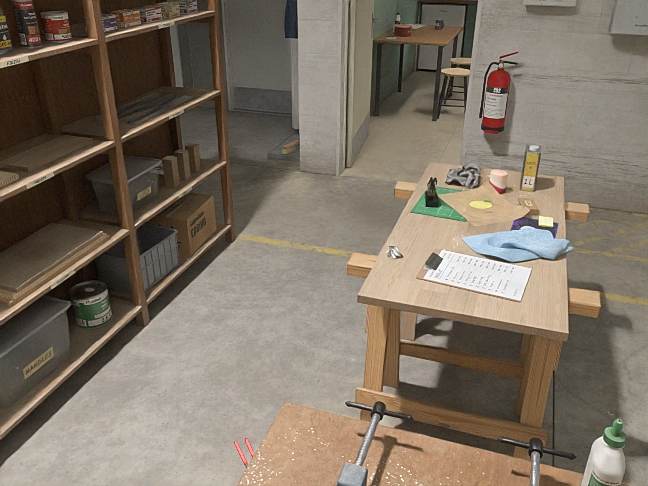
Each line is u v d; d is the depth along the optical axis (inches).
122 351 107.15
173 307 119.65
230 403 95.43
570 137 157.08
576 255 138.95
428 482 44.87
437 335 111.50
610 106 150.76
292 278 129.67
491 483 44.79
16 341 85.28
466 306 69.56
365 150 204.93
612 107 150.71
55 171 85.21
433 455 47.17
